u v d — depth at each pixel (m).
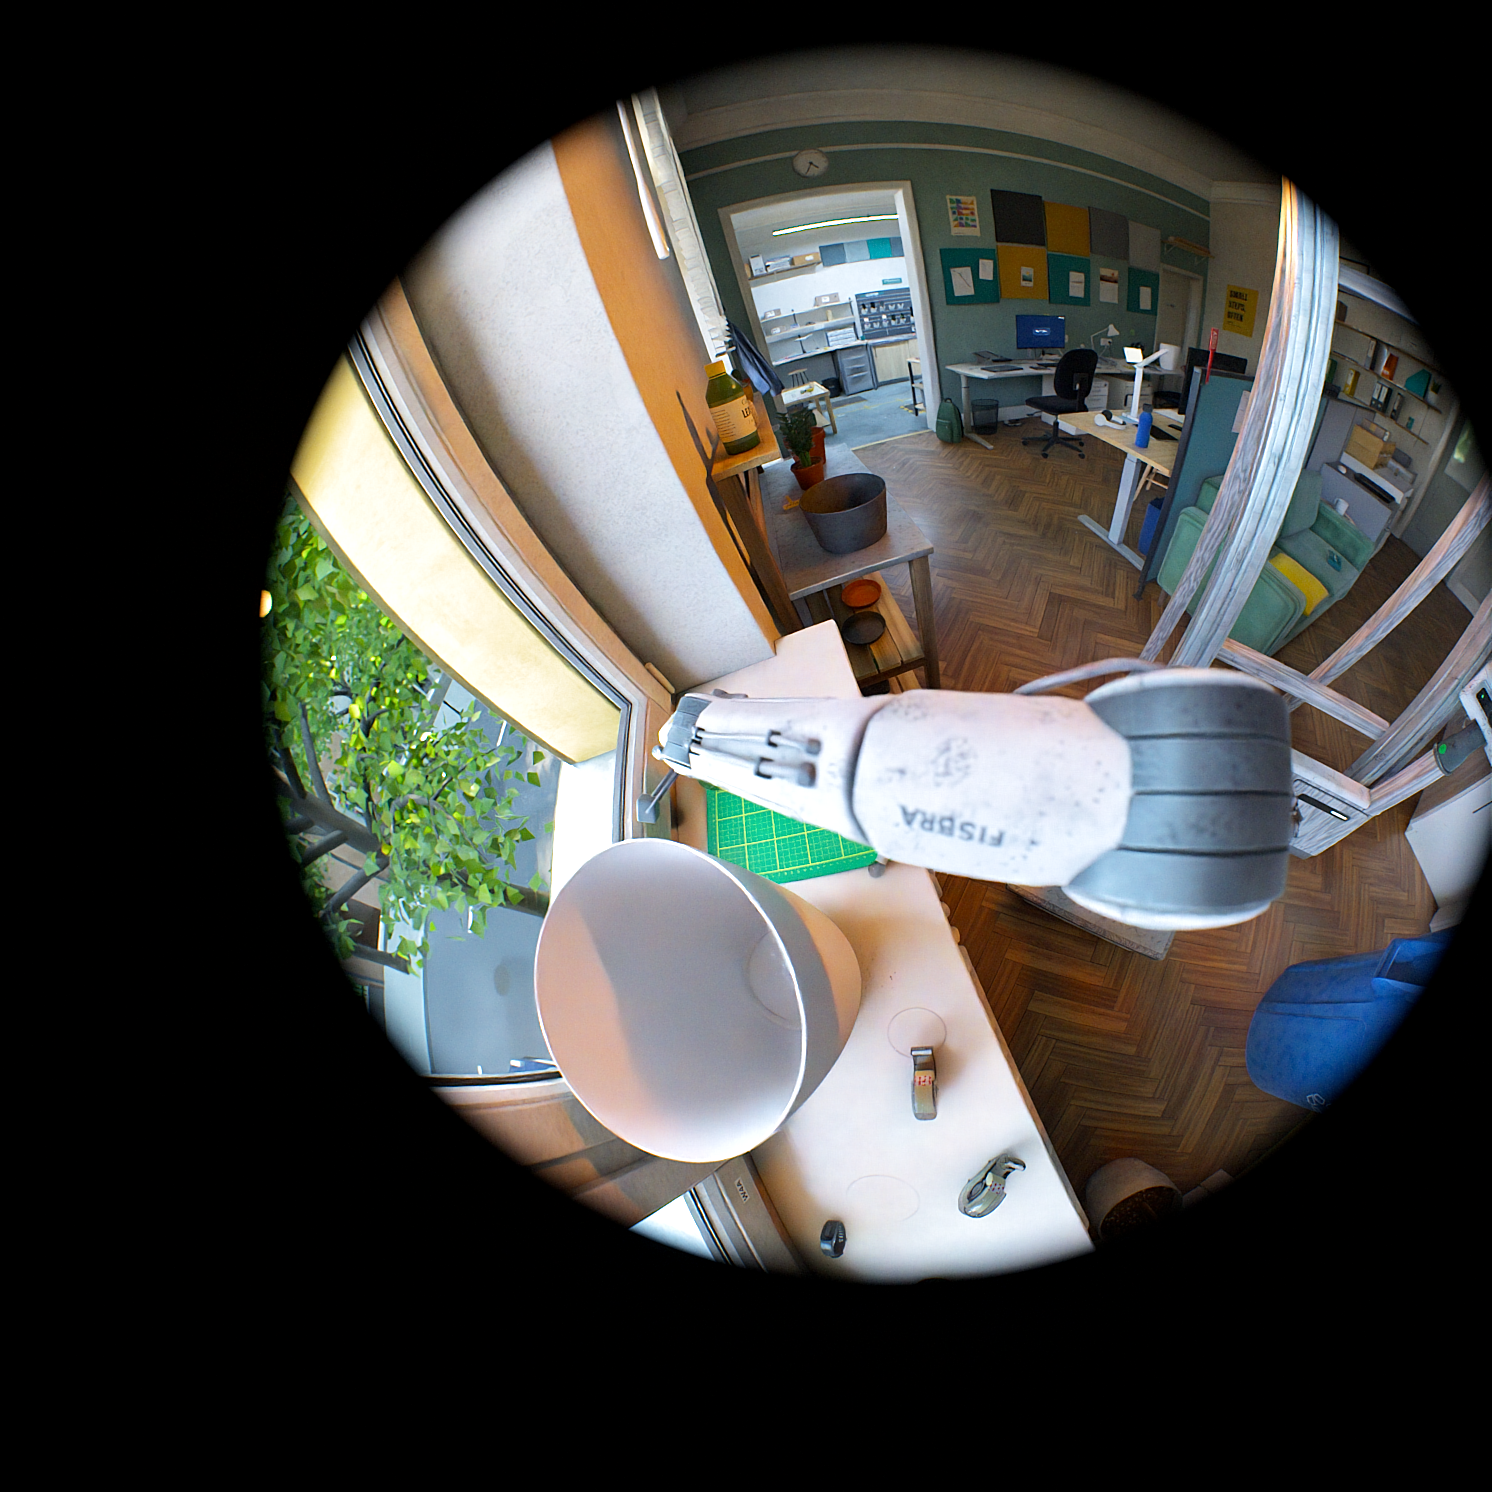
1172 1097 0.492
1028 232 2.078
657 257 0.499
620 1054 0.174
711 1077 0.210
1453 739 0.136
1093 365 2.261
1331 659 0.491
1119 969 0.848
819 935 0.254
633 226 0.332
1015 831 0.123
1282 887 0.077
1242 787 0.088
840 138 1.176
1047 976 0.893
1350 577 1.116
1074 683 1.551
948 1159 0.208
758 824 0.545
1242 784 0.088
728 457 0.640
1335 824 0.324
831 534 0.853
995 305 2.700
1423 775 0.178
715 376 0.523
